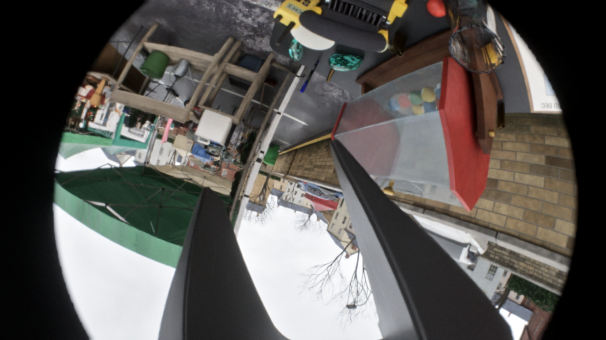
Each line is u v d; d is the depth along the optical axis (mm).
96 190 1281
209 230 54
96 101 599
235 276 61
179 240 2203
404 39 234
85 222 692
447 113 155
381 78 405
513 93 172
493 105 190
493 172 739
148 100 900
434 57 239
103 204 828
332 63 380
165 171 4253
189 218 3040
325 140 3622
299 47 353
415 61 282
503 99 211
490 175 759
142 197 2517
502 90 192
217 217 61
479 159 222
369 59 364
